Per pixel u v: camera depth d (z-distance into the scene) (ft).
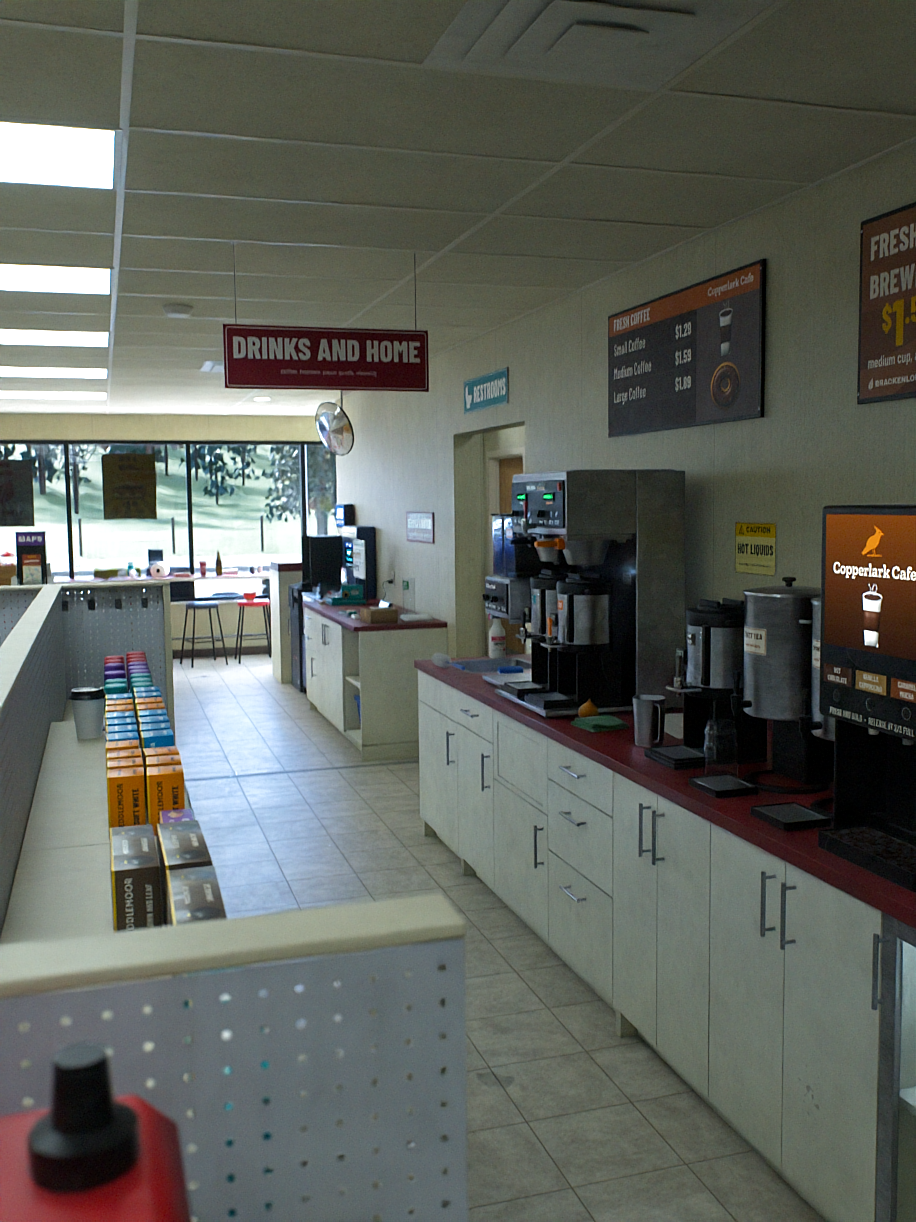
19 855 6.366
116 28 7.629
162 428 40.492
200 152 10.350
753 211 12.698
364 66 8.349
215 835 19.291
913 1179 7.873
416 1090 2.668
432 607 26.027
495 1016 12.409
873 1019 7.768
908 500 10.527
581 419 17.583
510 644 36.167
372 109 9.268
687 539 14.539
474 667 18.695
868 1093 7.852
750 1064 9.318
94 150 10.219
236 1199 2.560
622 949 11.605
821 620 8.446
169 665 14.436
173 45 7.924
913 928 7.340
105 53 8.050
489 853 15.619
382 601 27.263
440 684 17.617
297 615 33.493
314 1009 2.577
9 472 39.352
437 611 25.647
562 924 13.149
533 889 14.021
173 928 2.643
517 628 35.493
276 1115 2.571
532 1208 9.043
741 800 9.885
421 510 26.601
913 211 10.233
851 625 8.104
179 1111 2.504
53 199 11.881
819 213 11.642
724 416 13.460
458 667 17.282
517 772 14.449
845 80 8.749
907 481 10.530
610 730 12.931
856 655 8.067
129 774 6.646
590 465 17.327
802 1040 8.590
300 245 14.152
